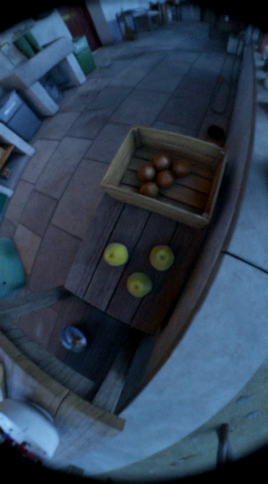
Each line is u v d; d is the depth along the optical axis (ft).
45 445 0.330
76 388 0.937
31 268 3.752
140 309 1.769
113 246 1.664
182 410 0.920
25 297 1.806
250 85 1.382
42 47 2.439
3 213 4.223
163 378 1.020
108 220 1.963
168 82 3.644
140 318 1.756
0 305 1.348
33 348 1.149
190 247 1.738
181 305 1.572
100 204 2.009
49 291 2.336
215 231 1.572
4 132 2.888
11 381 0.744
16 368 0.736
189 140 1.475
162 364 1.054
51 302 2.275
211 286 1.057
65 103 4.409
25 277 3.733
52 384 0.748
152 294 1.763
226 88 3.227
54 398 0.654
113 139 3.683
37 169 4.124
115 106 3.860
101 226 1.972
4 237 4.133
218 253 1.216
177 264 1.747
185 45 3.875
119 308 1.818
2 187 3.760
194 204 1.756
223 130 3.000
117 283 1.859
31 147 4.048
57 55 2.540
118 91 3.957
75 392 0.888
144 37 4.571
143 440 0.901
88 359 2.594
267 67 0.954
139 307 1.852
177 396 0.963
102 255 1.931
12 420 0.373
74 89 4.485
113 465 0.821
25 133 4.071
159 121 3.514
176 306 1.765
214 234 1.567
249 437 1.624
